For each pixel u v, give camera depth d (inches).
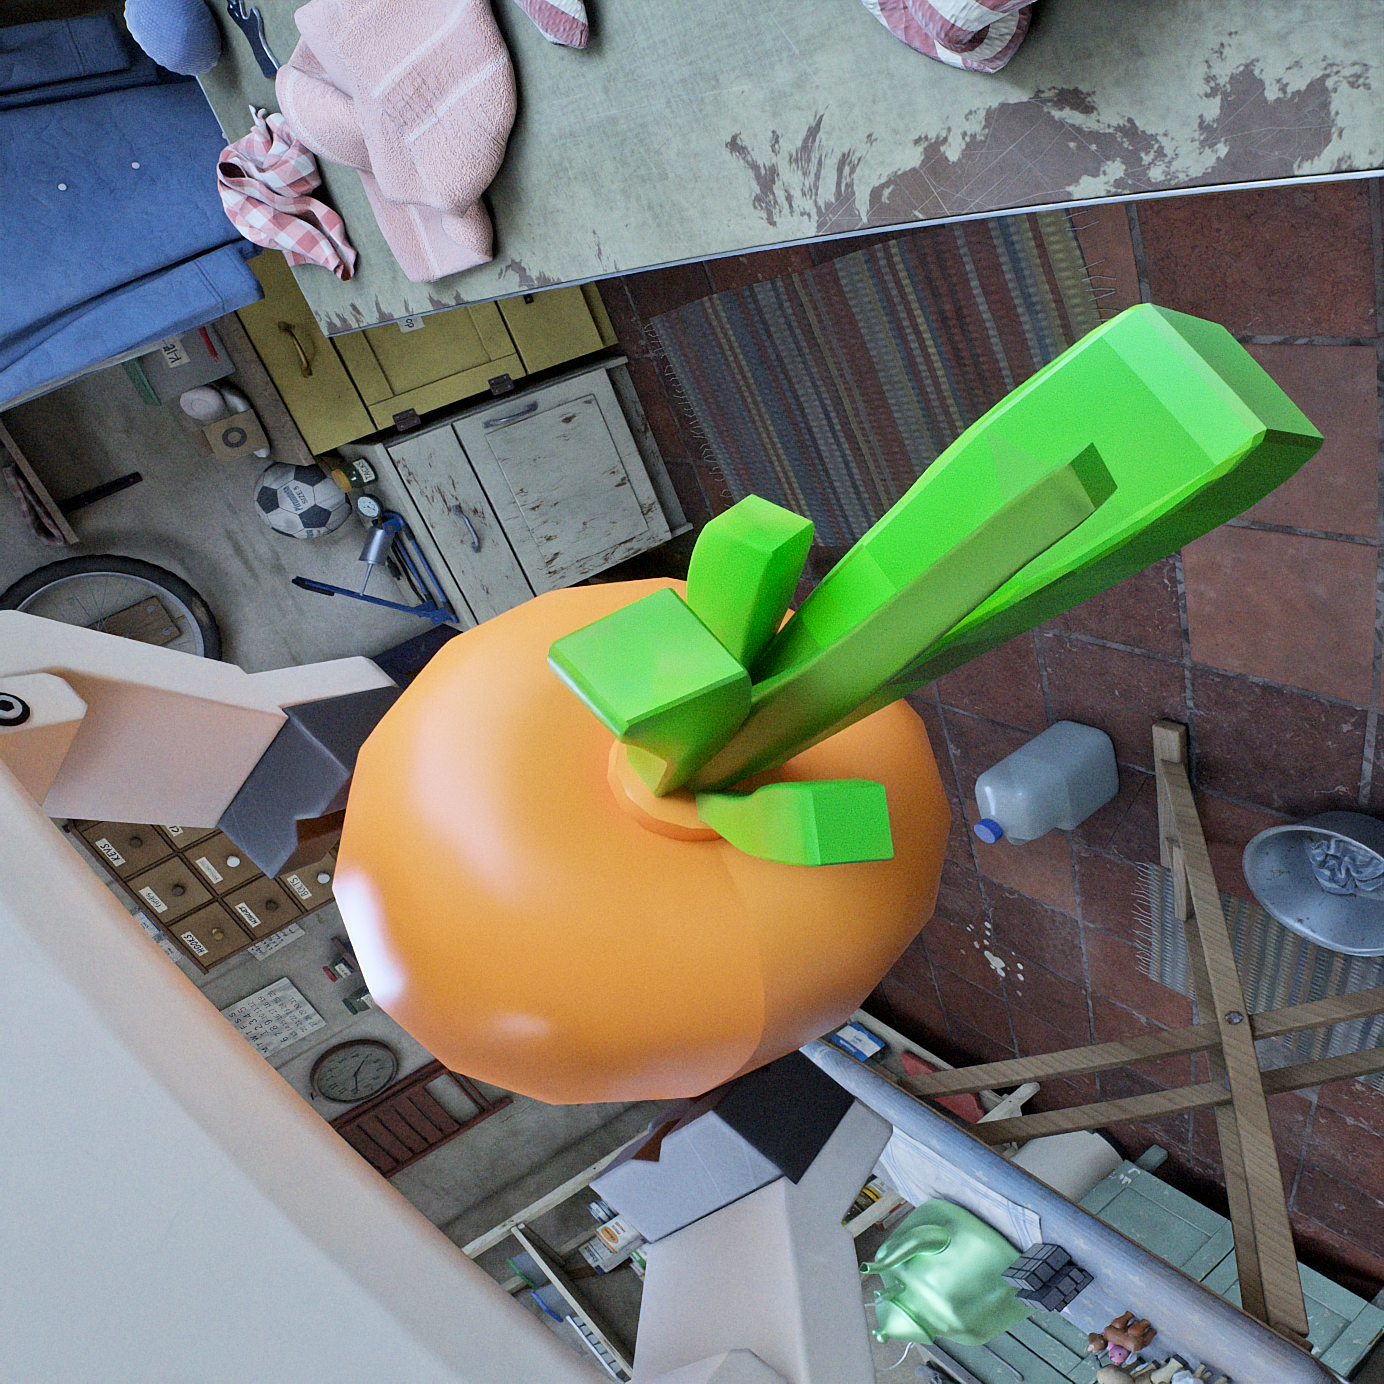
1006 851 90.03
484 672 2.18
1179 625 59.29
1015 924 96.62
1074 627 66.53
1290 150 9.30
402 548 87.81
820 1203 2.92
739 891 2.04
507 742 2.08
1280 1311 33.20
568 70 16.99
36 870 1.98
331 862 97.78
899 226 13.99
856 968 2.13
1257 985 72.73
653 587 2.41
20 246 43.79
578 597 2.34
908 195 13.51
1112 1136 107.67
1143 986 85.50
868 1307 107.13
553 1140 137.87
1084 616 65.18
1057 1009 100.23
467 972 2.05
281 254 68.97
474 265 23.89
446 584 85.18
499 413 82.39
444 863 2.01
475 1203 133.91
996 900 96.69
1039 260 50.57
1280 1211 36.76
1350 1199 78.64
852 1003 2.25
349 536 95.27
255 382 72.27
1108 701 68.22
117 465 81.61
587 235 20.00
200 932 92.39
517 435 83.77
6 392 45.42
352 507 86.83
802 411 74.04
